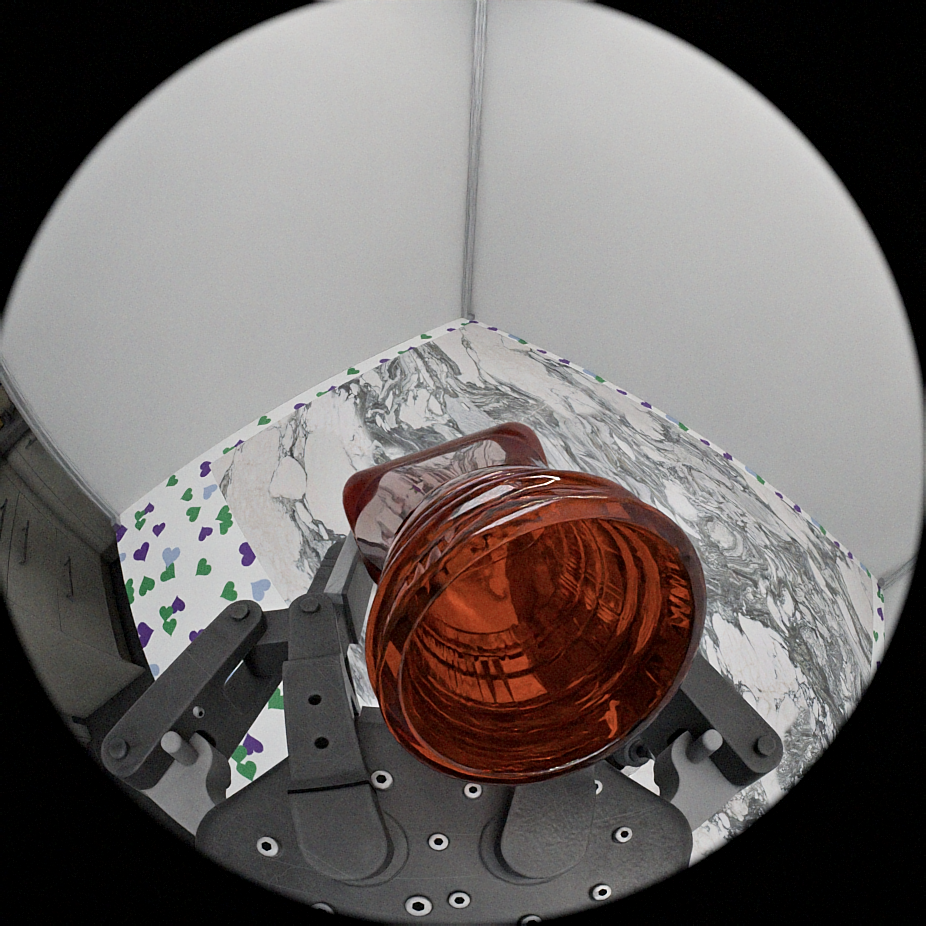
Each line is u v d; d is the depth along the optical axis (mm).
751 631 341
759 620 350
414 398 688
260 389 613
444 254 780
